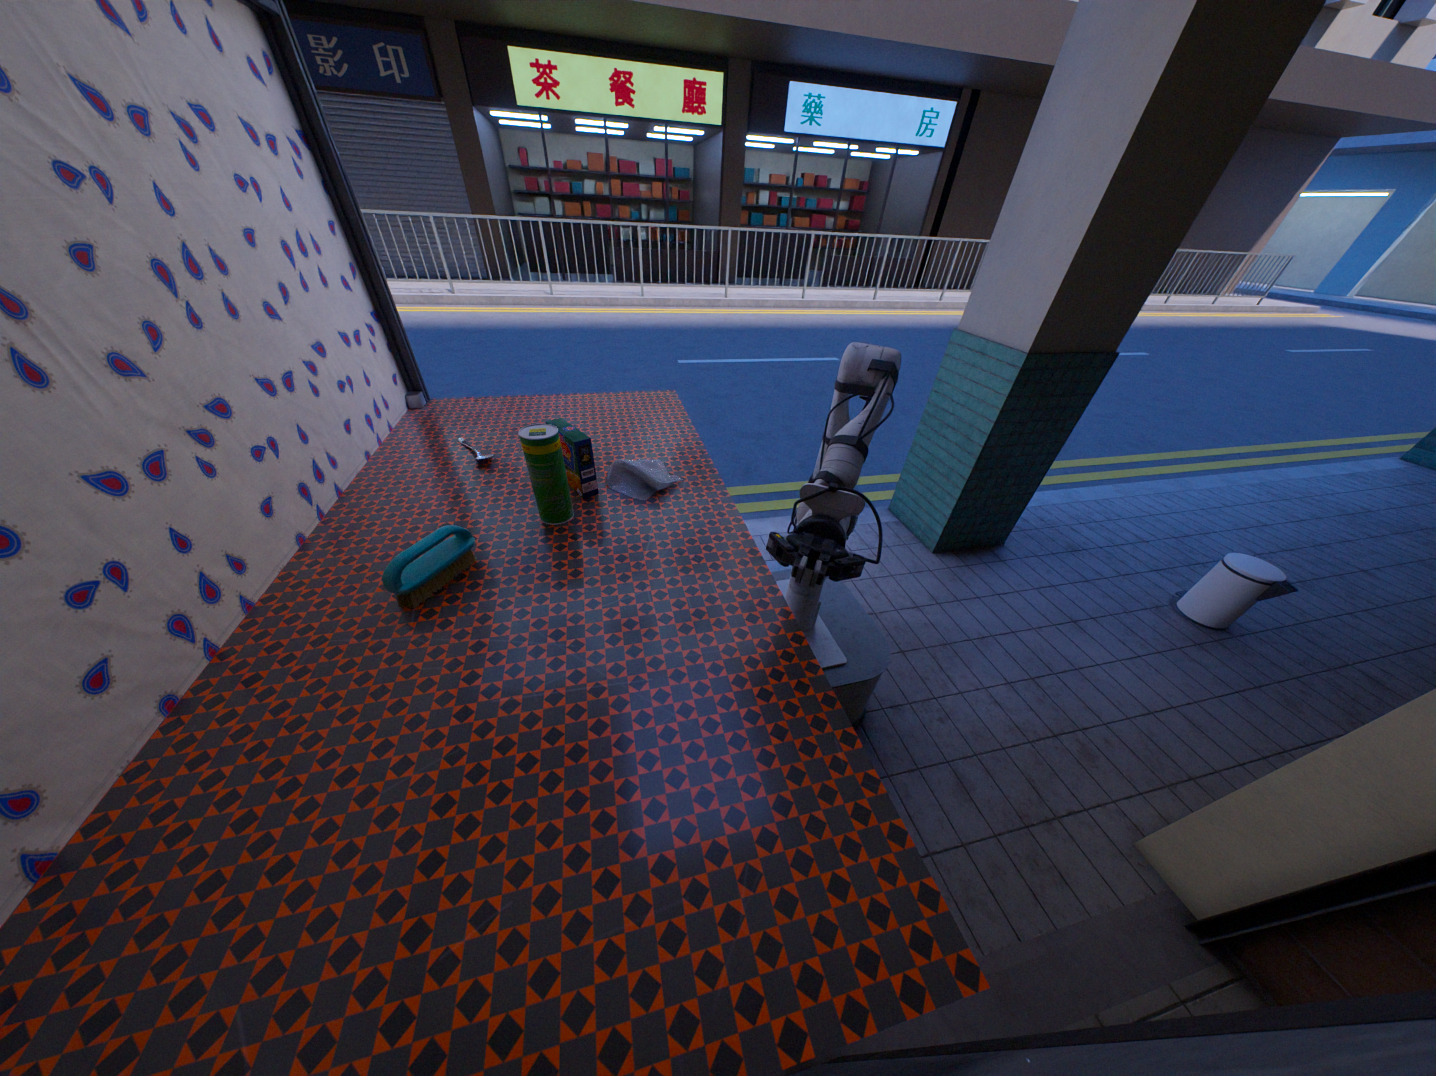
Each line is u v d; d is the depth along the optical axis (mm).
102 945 355
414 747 493
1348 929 790
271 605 648
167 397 556
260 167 774
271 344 747
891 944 378
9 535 395
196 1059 311
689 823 445
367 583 693
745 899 398
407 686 553
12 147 431
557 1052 322
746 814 454
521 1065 316
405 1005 337
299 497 769
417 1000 339
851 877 415
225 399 642
